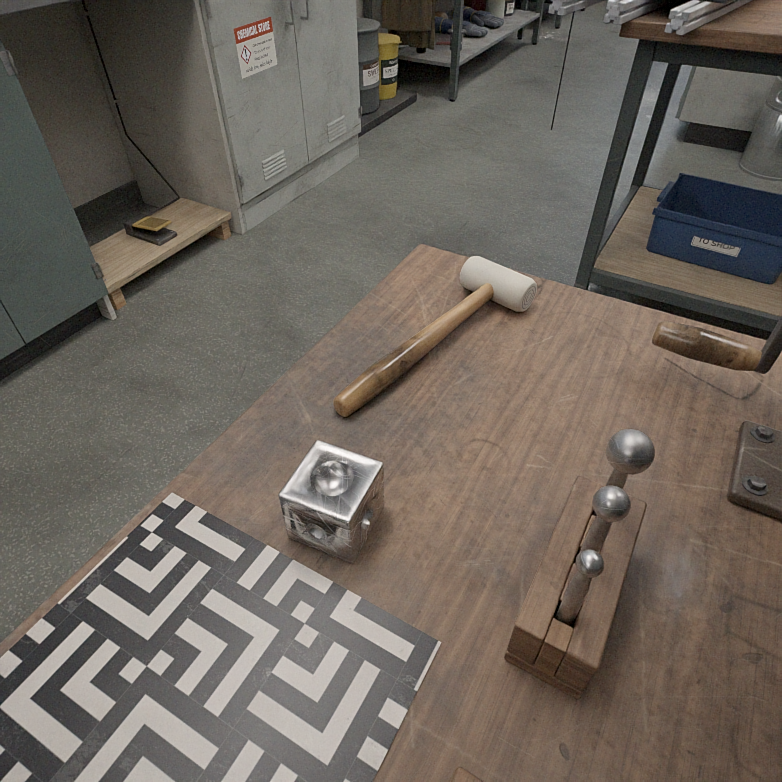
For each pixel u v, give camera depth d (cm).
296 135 239.3
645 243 189.6
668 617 38.2
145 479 145.6
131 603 38.8
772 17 131.0
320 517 38.1
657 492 45.4
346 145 276.7
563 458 47.8
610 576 34.9
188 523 43.2
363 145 300.7
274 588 39.5
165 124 217.9
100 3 198.4
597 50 425.9
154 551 41.6
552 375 55.2
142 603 38.8
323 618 38.0
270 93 218.1
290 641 36.9
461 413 51.6
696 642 37.1
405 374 55.3
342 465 40.7
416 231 236.1
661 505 44.5
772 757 32.6
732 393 53.4
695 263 179.6
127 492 142.7
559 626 32.8
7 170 147.3
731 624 37.9
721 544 42.1
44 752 32.7
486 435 49.7
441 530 42.9
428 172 276.9
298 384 54.3
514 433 49.8
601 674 35.6
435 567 40.8
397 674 35.5
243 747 32.7
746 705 34.5
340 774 31.8
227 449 48.6
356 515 38.0
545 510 44.2
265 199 239.1
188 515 43.8
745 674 35.7
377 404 52.4
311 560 41.2
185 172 228.6
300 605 38.6
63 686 35.1
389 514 43.9
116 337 186.5
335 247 227.1
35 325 168.0
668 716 34.0
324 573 40.4
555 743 33.0
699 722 33.8
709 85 281.6
